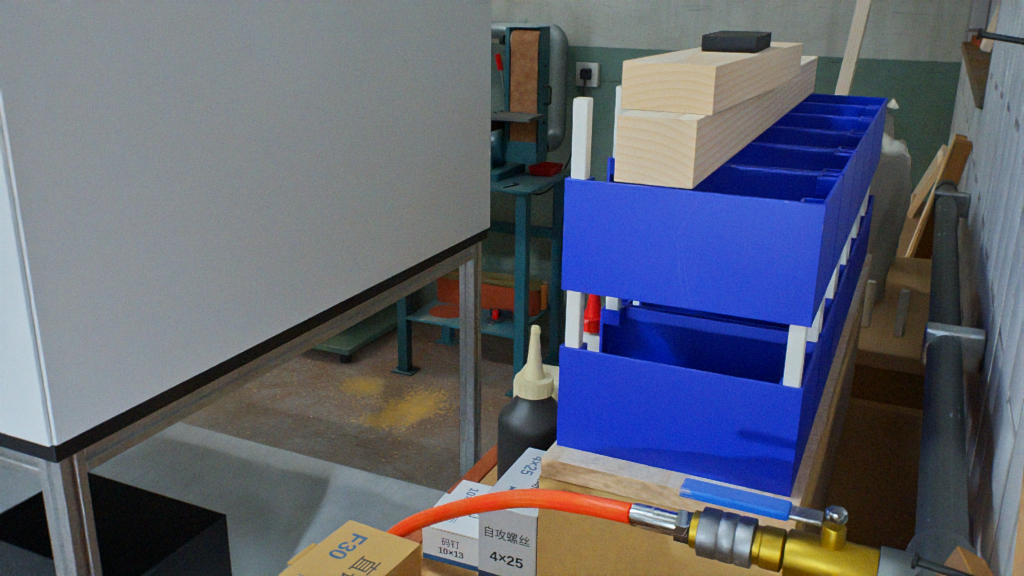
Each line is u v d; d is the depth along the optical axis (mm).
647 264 574
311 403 3211
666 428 601
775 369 660
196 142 1175
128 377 1127
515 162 3194
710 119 574
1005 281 681
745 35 671
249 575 1900
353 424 3063
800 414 561
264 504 2160
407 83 1622
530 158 3166
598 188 573
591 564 633
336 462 2818
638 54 3316
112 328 1093
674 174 556
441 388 3347
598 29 3352
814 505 666
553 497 540
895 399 1106
